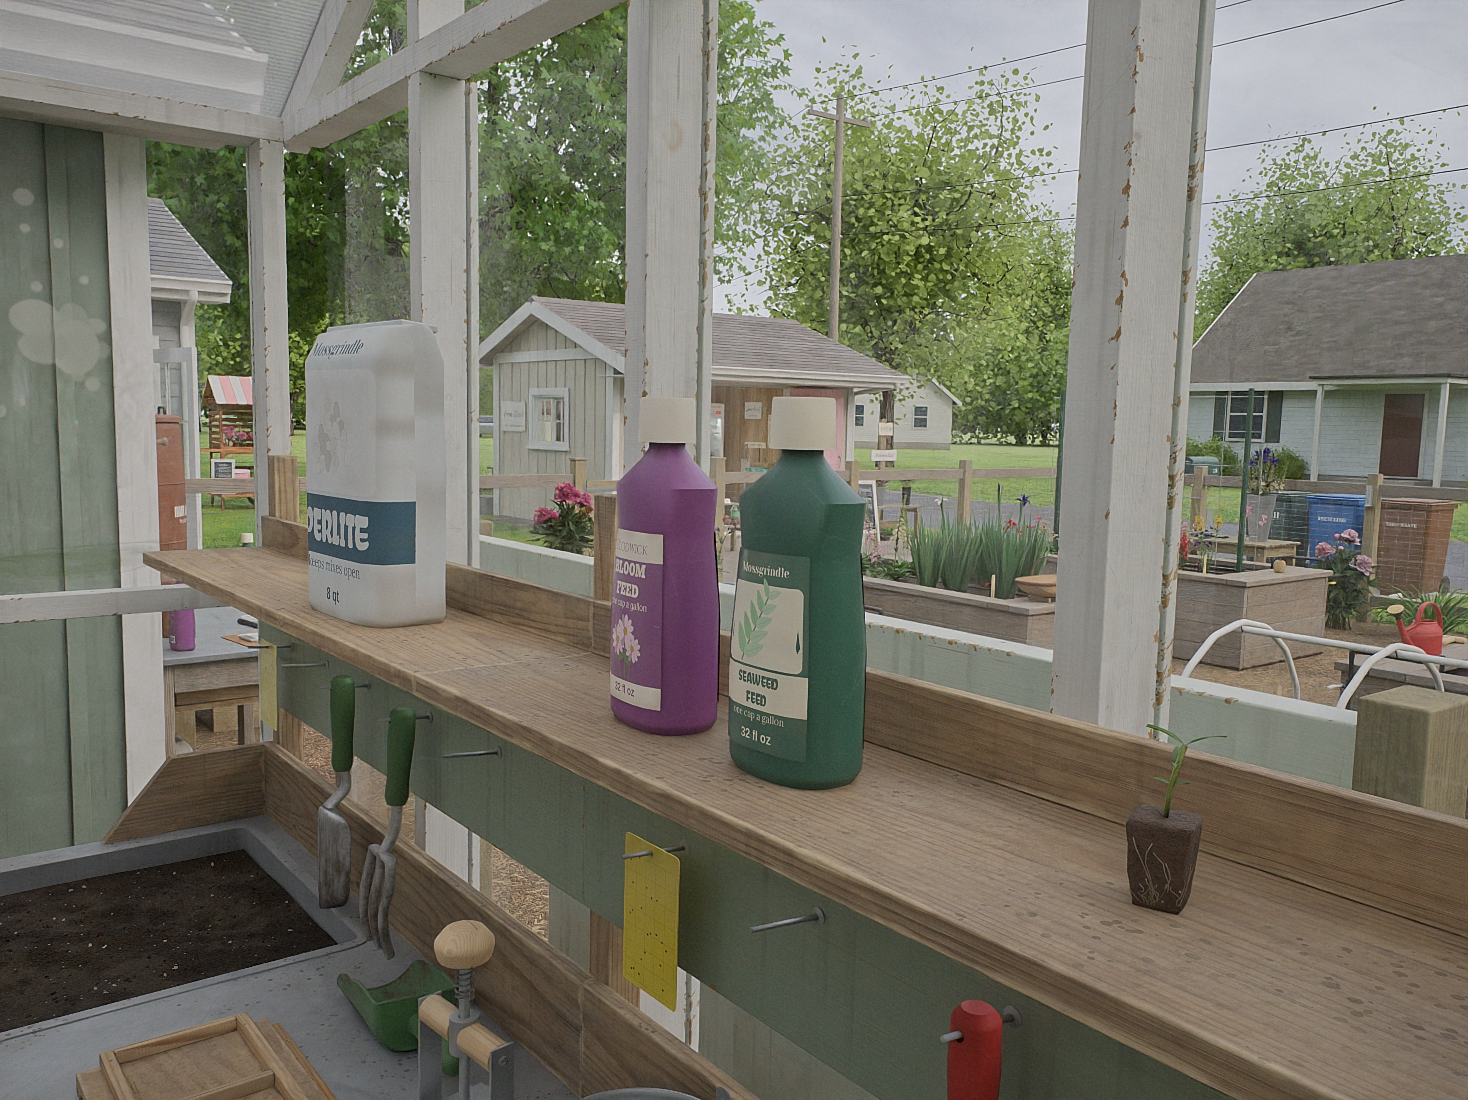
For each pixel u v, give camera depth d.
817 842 0.638
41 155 3.062
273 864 1.811
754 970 0.944
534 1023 1.251
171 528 5.654
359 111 1.752
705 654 0.844
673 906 0.967
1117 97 0.731
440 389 1.252
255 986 1.400
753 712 0.743
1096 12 0.740
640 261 1.153
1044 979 0.503
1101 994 0.481
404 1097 1.179
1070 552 0.774
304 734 5.795
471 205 1.595
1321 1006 0.471
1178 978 0.491
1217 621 7.902
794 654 0.717
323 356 1.291
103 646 3.258
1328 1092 0.411
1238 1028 0.452
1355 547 11.798
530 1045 1.260
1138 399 0.756
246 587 1.506
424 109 1.543
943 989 0.783
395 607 1.241
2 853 3.163
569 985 1.187
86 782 3.250
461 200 1.586
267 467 2.005
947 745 0.778
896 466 42.403
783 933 0.913
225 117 1.911
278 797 1.928
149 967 1.504
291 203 18.499
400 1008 1.246
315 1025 1.313
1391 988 0.488
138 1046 1.202
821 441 0.726
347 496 1.257
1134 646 0.780
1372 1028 0.455
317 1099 1.138
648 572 0.836
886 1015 0.827
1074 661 0.775
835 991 0.868
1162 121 0.742
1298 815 0.595
